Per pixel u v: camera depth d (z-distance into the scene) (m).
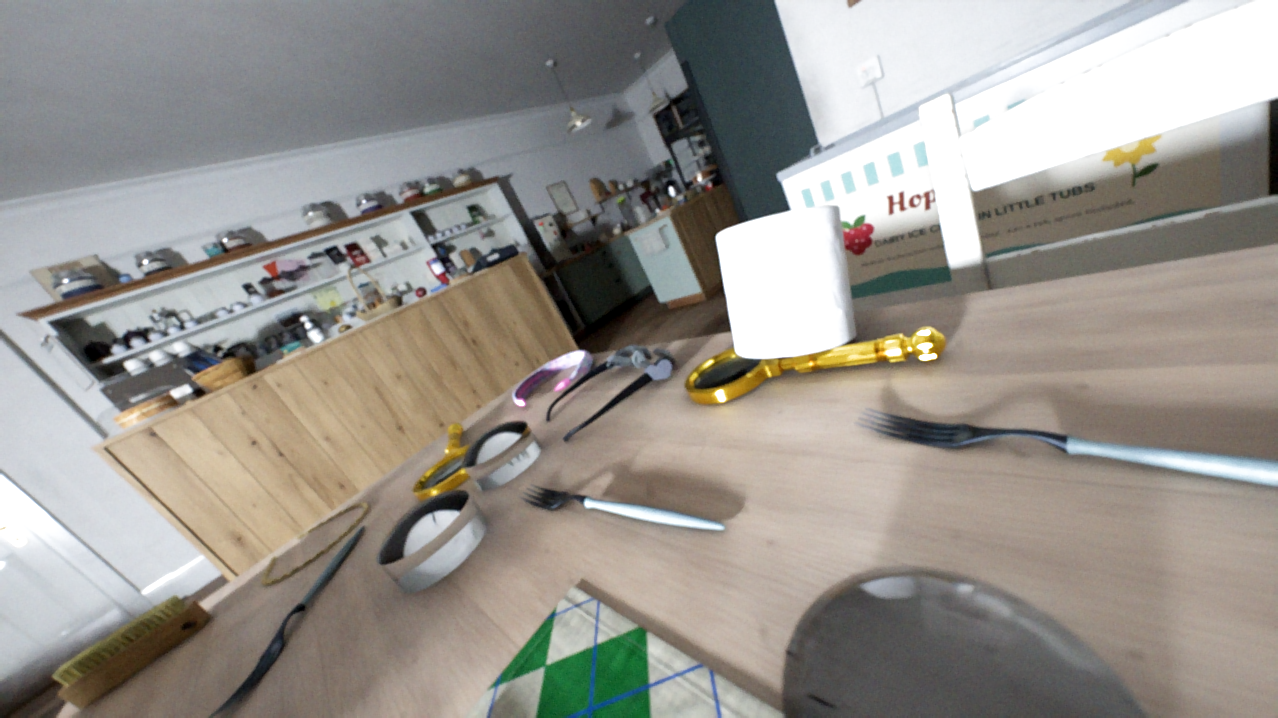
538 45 3.866
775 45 1.947
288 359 2.146
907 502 0.196
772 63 1.992
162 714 0.323
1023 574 0.149
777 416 0.309
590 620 0.216
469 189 4.406
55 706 2.286
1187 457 0.152
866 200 1.371
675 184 6.785
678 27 2.172
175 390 1.887
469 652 0.236
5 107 2.033
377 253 3.844
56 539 2.647
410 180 4.260
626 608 0.214
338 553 0.431
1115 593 0.133
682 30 2.167
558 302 5.046
